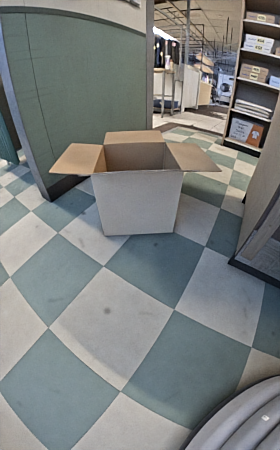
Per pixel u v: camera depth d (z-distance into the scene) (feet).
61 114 2.249
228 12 4.941
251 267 1.745
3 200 3.103
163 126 6.953
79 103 2.409
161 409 0.918
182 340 1.376
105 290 1.775
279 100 1.404
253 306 1.533
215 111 13.940
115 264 2.015
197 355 1.256
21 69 1.314
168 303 1.660
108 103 2.942
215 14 5.668
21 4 0.650
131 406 0.946
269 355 1.113
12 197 3.156
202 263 1.992
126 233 2.315
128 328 1.482
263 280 1.731
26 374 1.047
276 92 3.450
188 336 1.399
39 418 0.756
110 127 3.352
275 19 1.695
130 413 0.898
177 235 2.324
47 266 1.973
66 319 1.519
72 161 1.787
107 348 1.336
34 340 1.315
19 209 2.831
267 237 1.258
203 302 1.641
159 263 2.016
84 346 1.336
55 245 2.218
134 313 1.593
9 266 1.937
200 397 0.964
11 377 0.985
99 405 0.940
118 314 1.585
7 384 0.921
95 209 2.743
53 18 1.089
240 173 3.733
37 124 1.997
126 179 1.686
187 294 1.721
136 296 1.727
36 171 2.464
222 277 1.837
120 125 3.582
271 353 1.122
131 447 0.656
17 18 0.771
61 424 0.758
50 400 0.911
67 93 2.112
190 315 1.552
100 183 1.699
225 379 1.048
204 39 11.450
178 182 1.742
